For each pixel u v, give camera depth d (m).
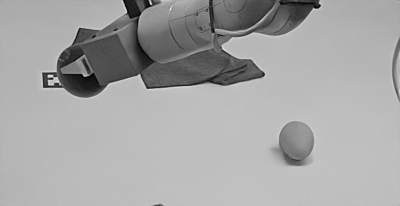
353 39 2.312
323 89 2.116
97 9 2.353
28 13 2.314
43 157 1.846
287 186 1.821
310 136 1.871
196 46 1.377
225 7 1.301
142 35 1.406
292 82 2.132
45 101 2.005
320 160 1.896
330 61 2.219
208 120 1.987
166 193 1.779
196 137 1.934
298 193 1.805
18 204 1.726
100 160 1.850
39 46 2.189
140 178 1.812
